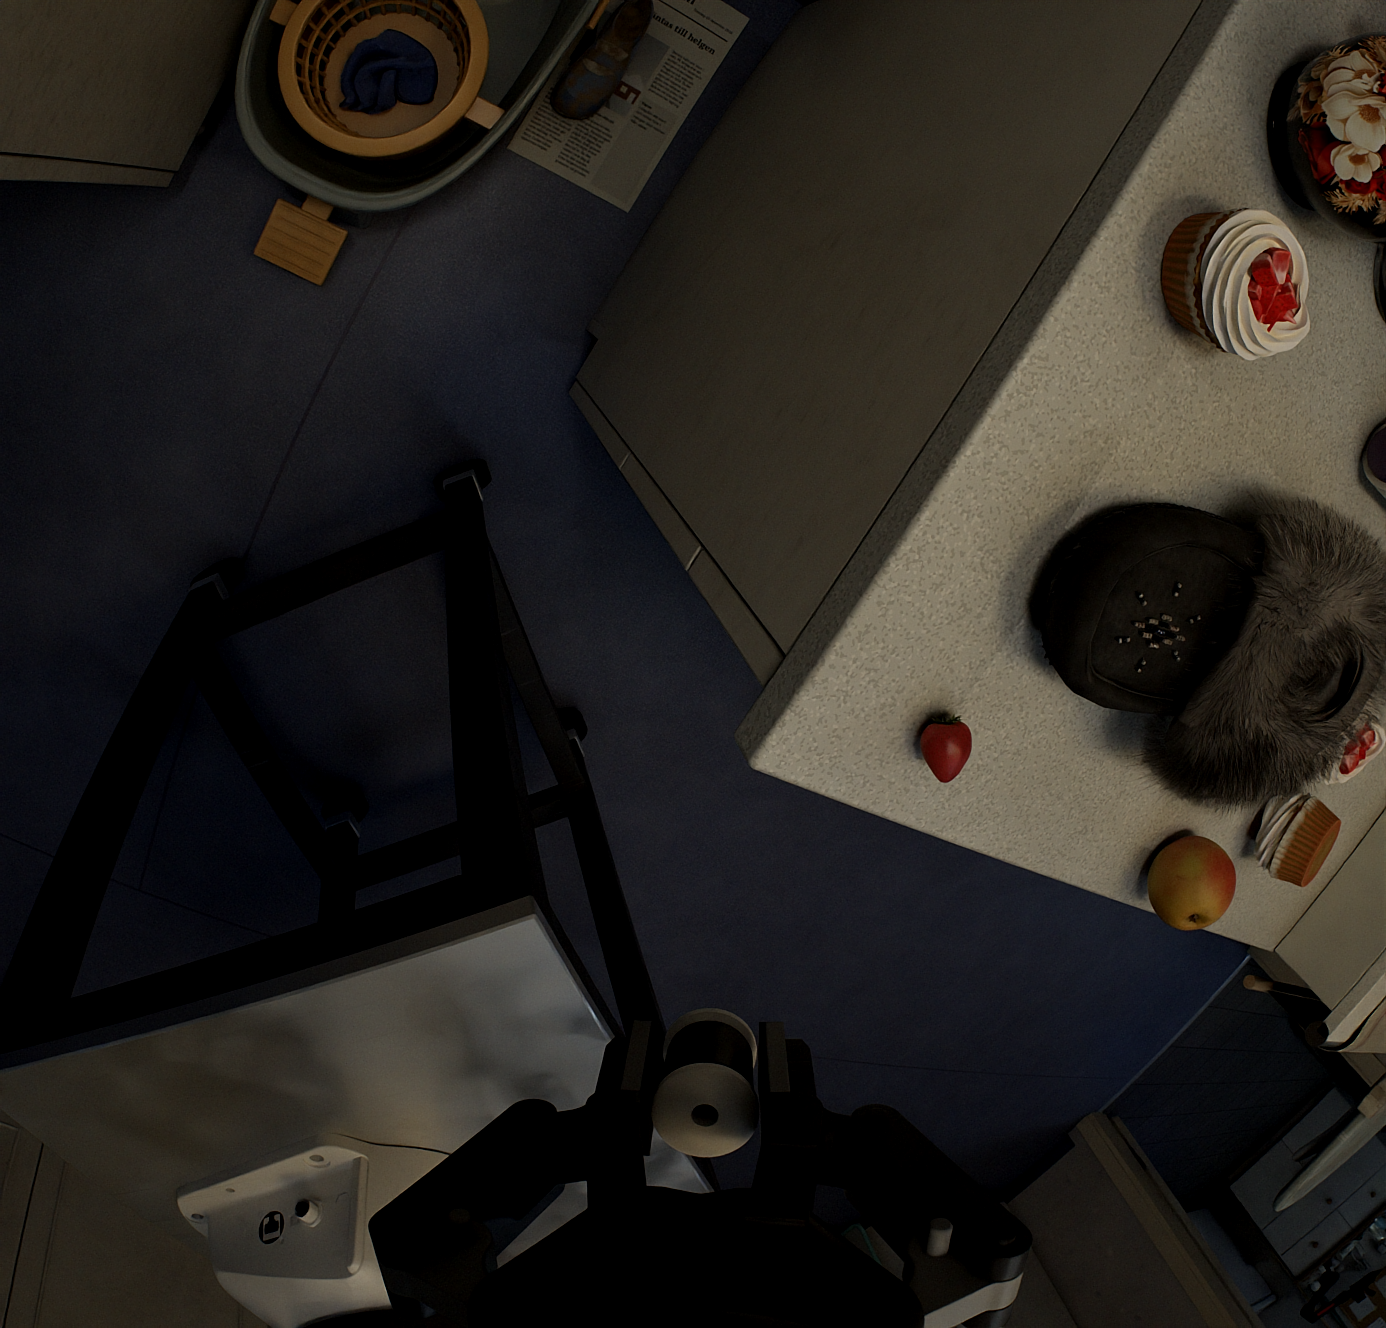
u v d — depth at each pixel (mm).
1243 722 350
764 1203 148
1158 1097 2797
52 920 459
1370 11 288
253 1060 390
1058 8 401
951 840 444
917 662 382
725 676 1326
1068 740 436
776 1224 139
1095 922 1972
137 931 1234
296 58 600
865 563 368
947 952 1827
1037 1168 2670
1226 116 299
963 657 388
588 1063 454
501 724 535
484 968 399
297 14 565
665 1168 533
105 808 573
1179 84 294
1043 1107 2444
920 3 580
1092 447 357
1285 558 336
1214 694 354
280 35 628
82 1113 378
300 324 932
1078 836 478
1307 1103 3899
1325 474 412
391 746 1221
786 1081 200
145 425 921
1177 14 309
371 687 1171
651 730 1333
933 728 387
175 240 837
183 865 1206
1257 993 2642
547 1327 101
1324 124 266
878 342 431
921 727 400
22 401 850
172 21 489
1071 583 347
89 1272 1060
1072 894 1877
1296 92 279
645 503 619
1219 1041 2736
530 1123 179
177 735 1112
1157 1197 2291
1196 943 2238
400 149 651
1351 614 365
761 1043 218
